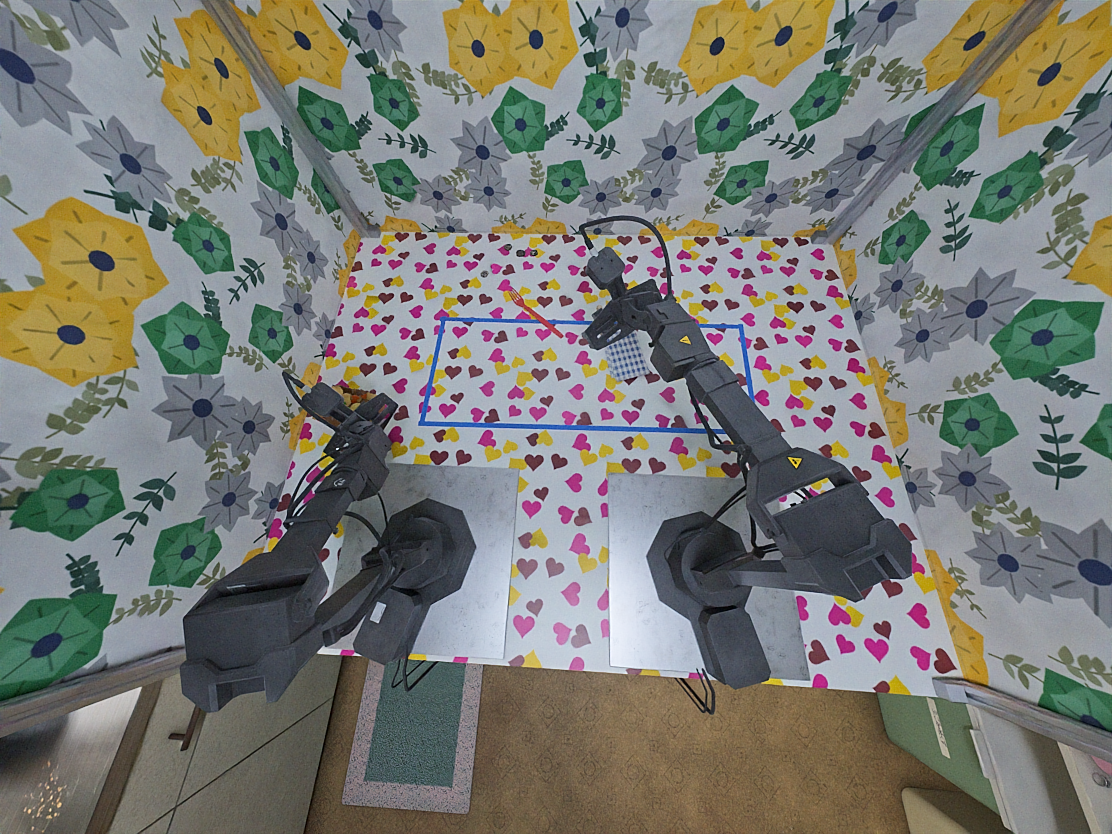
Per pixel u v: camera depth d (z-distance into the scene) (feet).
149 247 1.752
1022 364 1.893
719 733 4.081
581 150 2.677
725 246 3.315
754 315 3.041
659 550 2.344
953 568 2.186
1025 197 1.911
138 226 1.706
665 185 2.907
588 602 2.306
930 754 3.545
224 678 0.969
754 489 1.152
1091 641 1.624
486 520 2.471
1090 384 1.651
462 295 3.202
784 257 3.250
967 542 2.116
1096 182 1.660
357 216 3.254
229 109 2.130
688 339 1.442
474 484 2.562
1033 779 2.963
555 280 3.233
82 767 2.049
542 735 4.118
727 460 2.607
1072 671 1.680
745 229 3.273
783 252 3.270
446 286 3.243
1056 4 1.823
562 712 4.188
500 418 2.774
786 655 2.147
